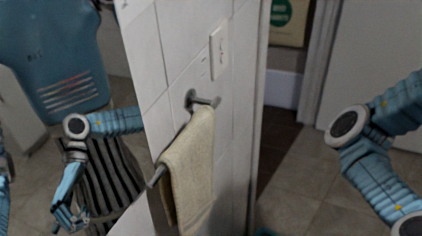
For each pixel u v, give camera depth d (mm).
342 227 1784
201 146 794
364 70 1769
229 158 1225
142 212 883
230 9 851
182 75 793
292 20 1885
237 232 1682
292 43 1984
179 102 826
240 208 1569
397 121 634
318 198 1912
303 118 2224
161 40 687
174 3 676
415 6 1472
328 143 718
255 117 1255
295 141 2177
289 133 2226
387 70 1708
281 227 1867
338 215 1827
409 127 635
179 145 743
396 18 1539
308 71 1985
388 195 571
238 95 1082
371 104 673
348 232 1761
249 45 1012
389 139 676
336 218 1820
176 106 822
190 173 805
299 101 2264
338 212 1836
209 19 794
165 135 833
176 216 914
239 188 1445
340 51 1772
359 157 649
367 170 623
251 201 1622
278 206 1944
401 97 612
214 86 935
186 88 827
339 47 1761
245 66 1044
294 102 2290
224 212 1408
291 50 2062
